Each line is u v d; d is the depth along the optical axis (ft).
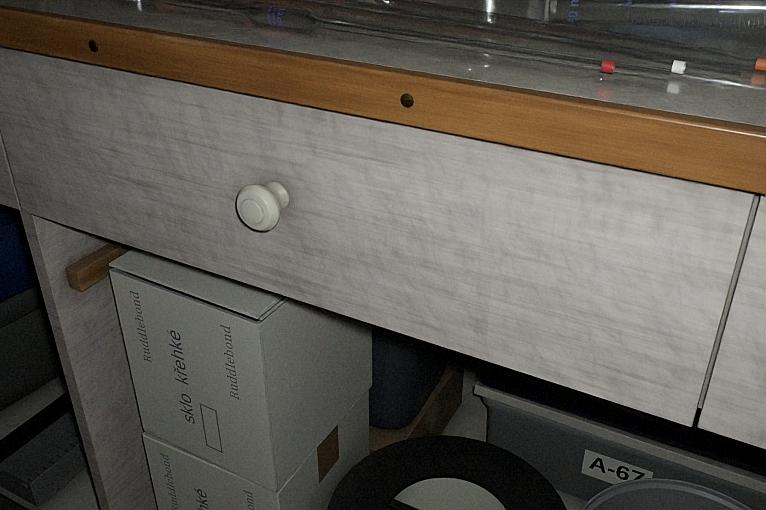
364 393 3.068
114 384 2.888
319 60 1.505
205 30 1.711
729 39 1.642
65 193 2.215
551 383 3.303
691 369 1.480
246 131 1.765
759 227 1.296
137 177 2.027
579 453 3.432
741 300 1.369
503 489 3.032
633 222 1.402
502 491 3.023
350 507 2.954
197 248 2.038
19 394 4.137
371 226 1.710
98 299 2.708
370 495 3.006
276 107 1.690
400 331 1.812
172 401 2.697
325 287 1.868
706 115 1.238
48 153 2.169
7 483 3.568
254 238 1.913
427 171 1.572
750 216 1.360
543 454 3.538
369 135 1.602
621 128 1.268
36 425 3.965
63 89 2.013
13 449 3.807
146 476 3.197
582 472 3.473
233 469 2.694
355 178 1.671
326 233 1.786
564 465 3.508
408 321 1.785
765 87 1.361
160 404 2.746
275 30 1.711
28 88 2.082
